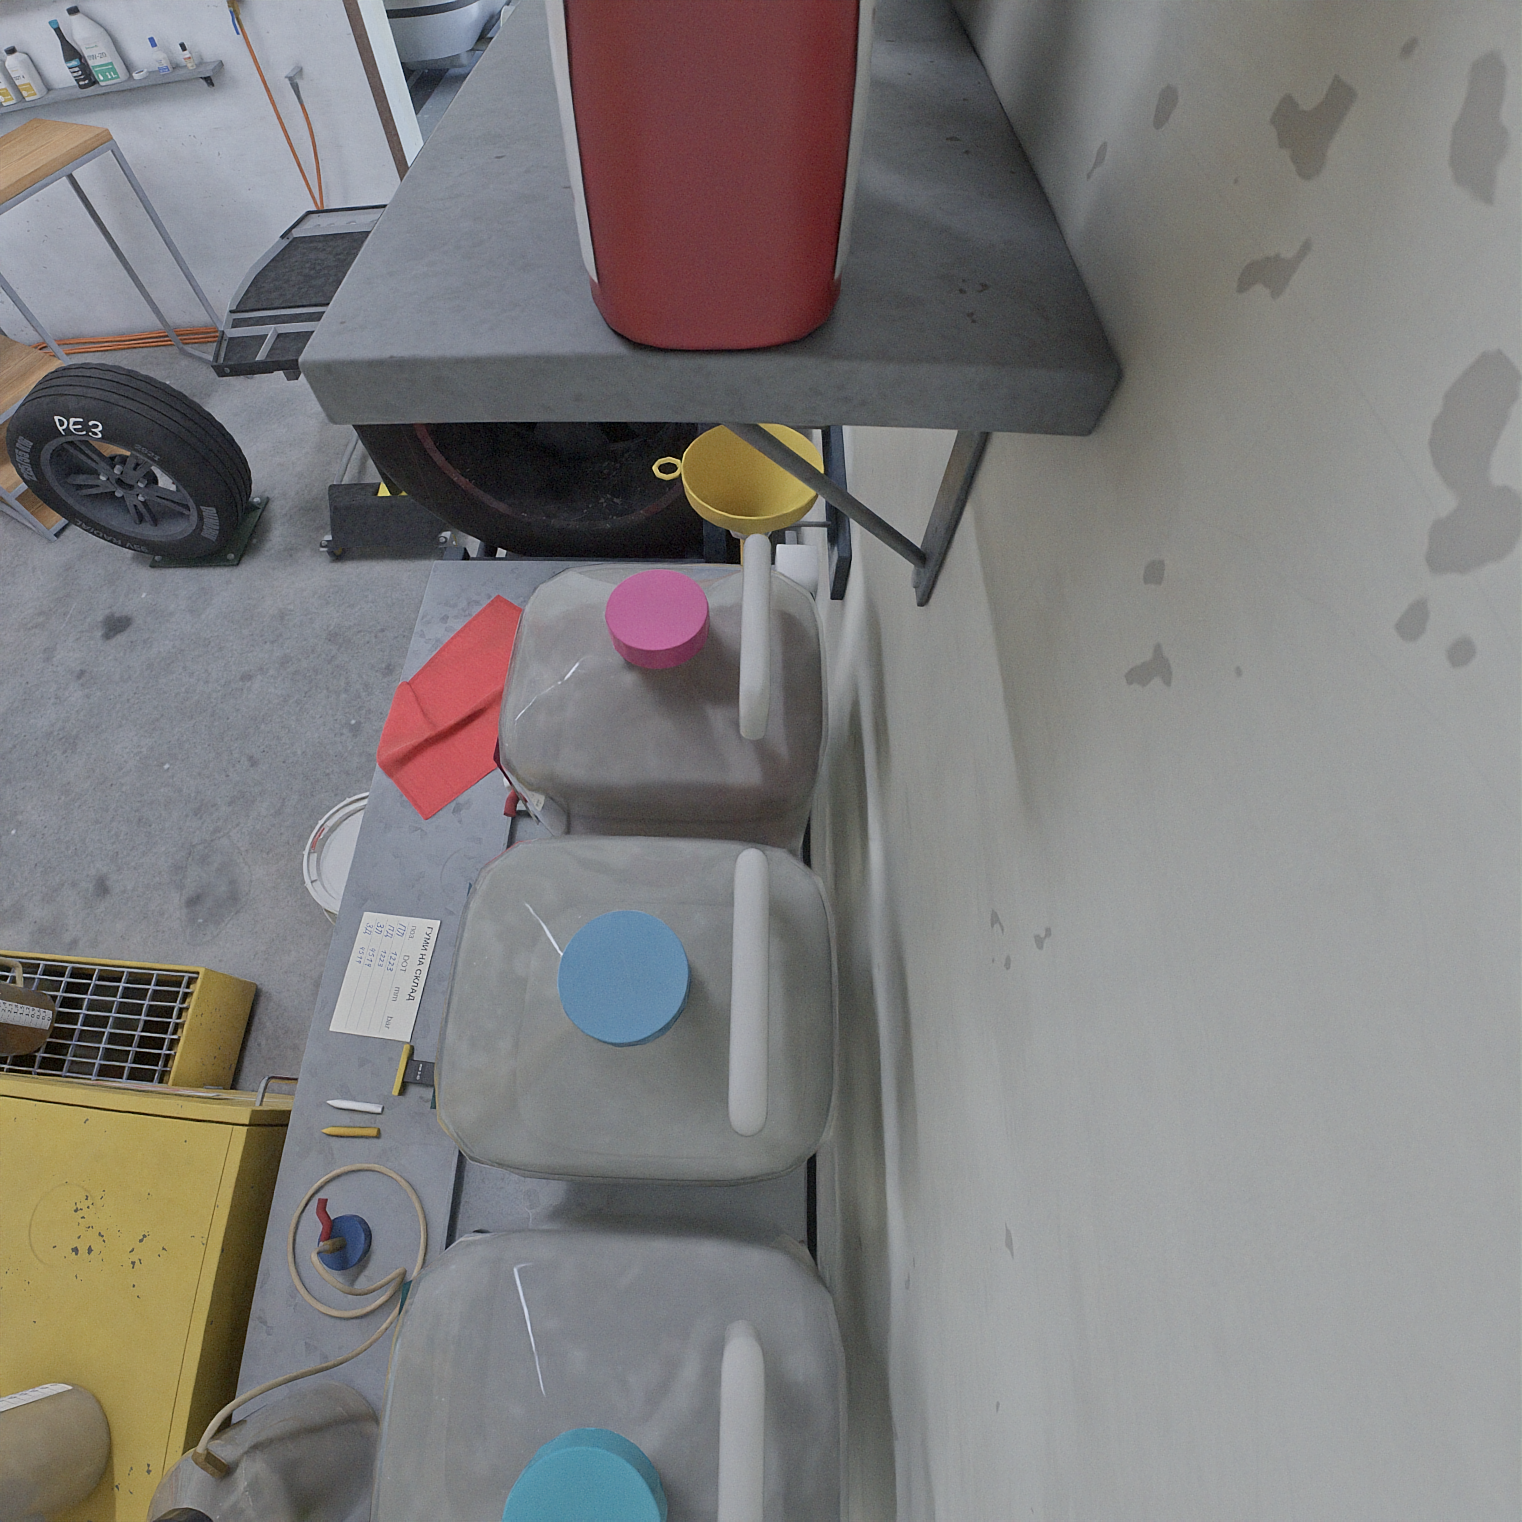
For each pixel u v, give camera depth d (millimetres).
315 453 2605
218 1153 757
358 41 2082
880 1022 437
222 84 2163
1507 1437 66
